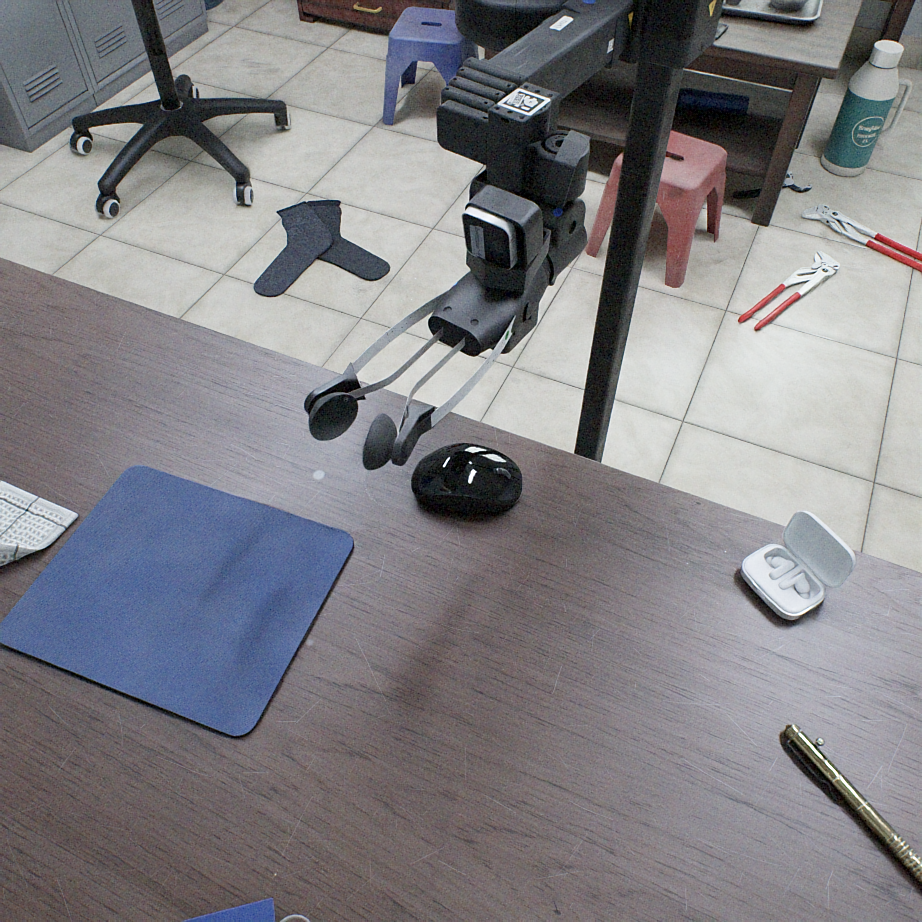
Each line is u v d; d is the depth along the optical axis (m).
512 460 0.747
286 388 0.823
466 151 0.659
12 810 0.569
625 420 1.799
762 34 1.980
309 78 2.770
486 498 0.708
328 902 0.533
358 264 2.126
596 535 0.712
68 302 0.906
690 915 0.528
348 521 0.721
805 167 2.429
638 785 0.579
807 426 1.788
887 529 1.618
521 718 0.610
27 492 0.738
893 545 1.595
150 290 2.076
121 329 0.878
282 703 0.617
